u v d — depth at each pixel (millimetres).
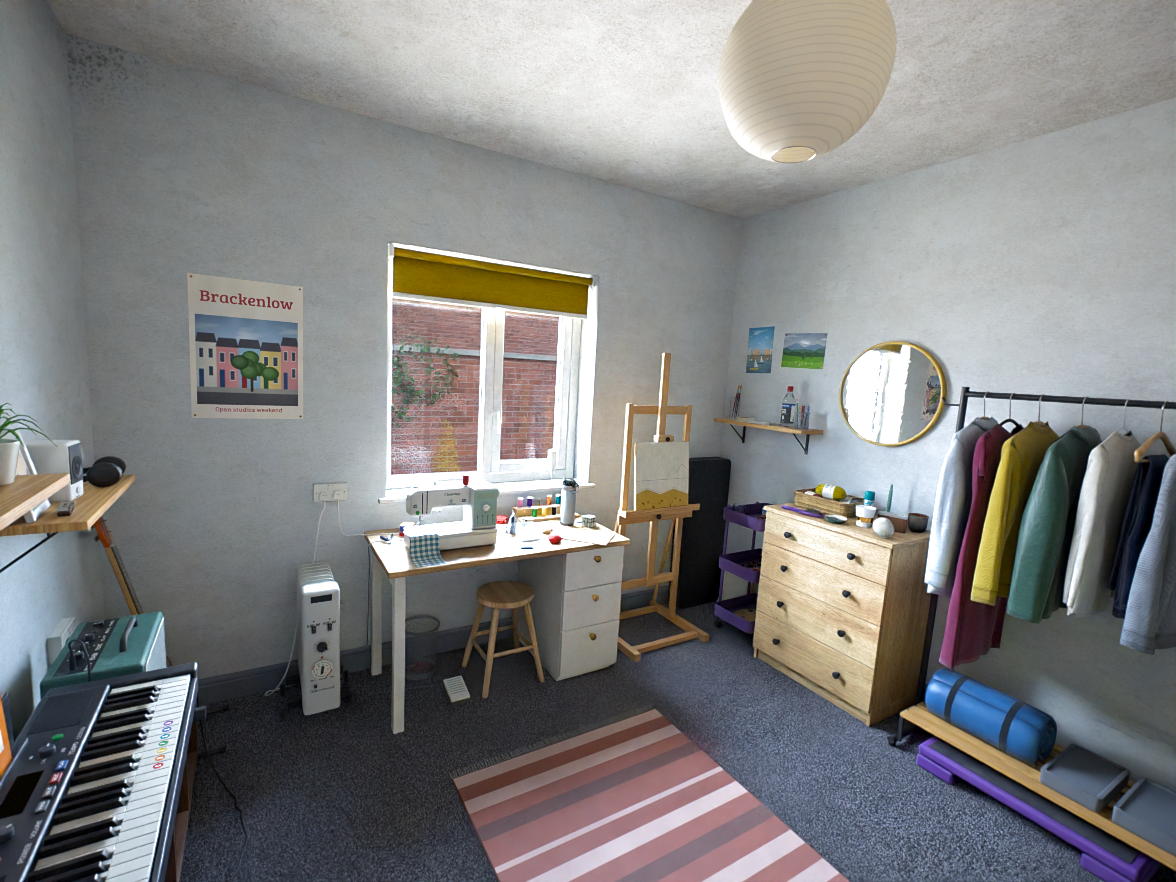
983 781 2089
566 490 2922
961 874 1791
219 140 2190
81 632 1537
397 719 2312
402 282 2680
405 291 2693
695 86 2046
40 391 1621
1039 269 2292
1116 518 1917
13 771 983
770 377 3505
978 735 2215
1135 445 1899
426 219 2641
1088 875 1816
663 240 3376
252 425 2391
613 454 3415
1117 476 1834
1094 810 1870
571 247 3060
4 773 962
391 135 2509
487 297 2911
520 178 2852
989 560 2028
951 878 1773
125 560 2229
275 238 2335
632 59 1893
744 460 3708
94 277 2058
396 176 2545
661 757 2253
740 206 3426
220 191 2216
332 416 2551
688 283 3526
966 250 2525
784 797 2081
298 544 2555
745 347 3679
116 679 1281
